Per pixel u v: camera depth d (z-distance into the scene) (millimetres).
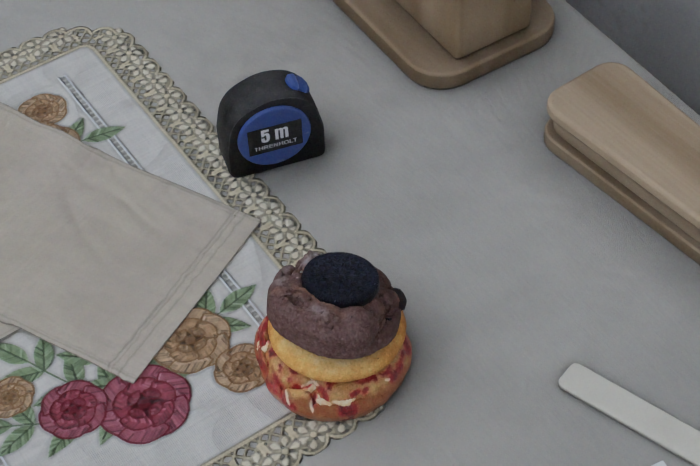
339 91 1058
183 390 882
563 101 984
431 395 873
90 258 952
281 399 862
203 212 978
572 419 857
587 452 841
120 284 937
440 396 872
